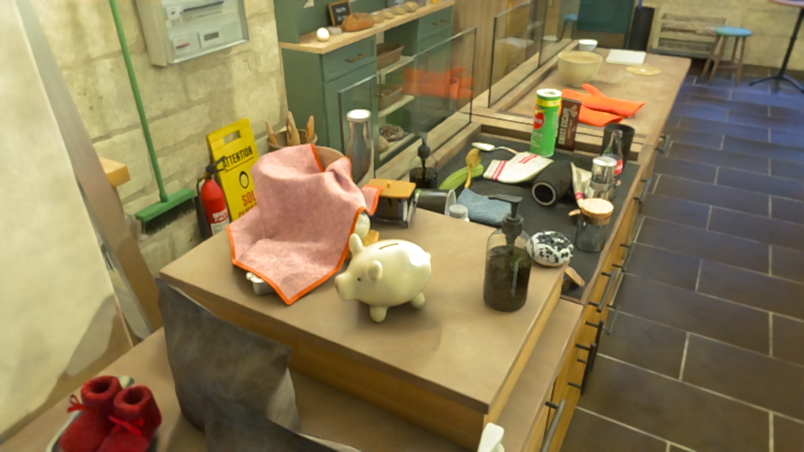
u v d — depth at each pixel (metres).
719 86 5.094
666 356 2.177
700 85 5.123
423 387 0.749
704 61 5.822
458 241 1.025
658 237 2.914
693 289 2.537
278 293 0.872
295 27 2.758
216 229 2.623
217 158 2.635
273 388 0.690
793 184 3.418
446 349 0.786
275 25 2.809
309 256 0.945
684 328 2.314
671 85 2.178
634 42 5.932
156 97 2.306
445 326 0.827
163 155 2.412
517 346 0.790
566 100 1.548
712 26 5.328
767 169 3.601
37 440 0.792
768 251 2.795
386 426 0.808
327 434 0.797
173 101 2.384
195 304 0.753
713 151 3.851
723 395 2.010
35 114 0.797
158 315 1.198
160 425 0.789
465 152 1.636
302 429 0.805
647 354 2.187
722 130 4.180
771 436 1.859
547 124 1.555
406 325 0.830
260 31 2.730
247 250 0.947
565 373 1.304
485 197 1.356
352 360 0.812
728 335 2.276
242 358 0.710
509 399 0.849
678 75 2.292
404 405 0.801
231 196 2.740
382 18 3.242
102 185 1.019
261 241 0.972
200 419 0.775
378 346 0.792
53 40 1.897
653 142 1.695
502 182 1.469
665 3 5.843
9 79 0.757
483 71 4.345
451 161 1.583
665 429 1.885
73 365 0.952
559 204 1.365
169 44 2.141
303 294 0.888
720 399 1.993
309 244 0.962
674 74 2.304
